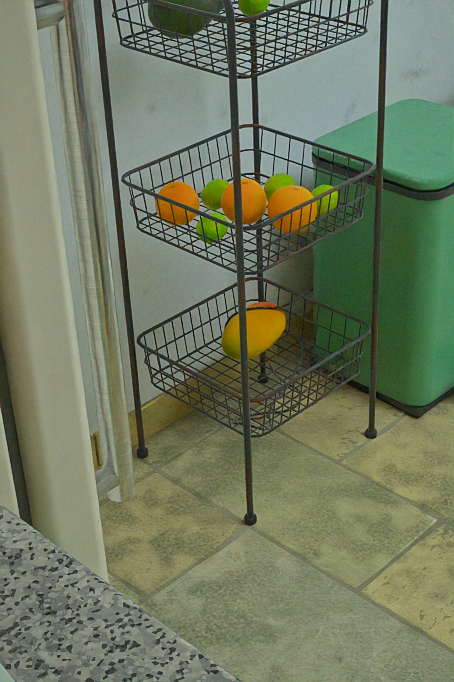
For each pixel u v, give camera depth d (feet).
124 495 2.771
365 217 6.898
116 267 6.587
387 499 6.664
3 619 1.905
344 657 5.672
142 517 6.618
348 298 7.290
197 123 6.646
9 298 2.136
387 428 7.254
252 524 6.520
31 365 2.225
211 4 5.697
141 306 6.851
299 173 7.481
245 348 5.917
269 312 6.953
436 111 7.352
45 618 1.903
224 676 1.784
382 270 6.976
